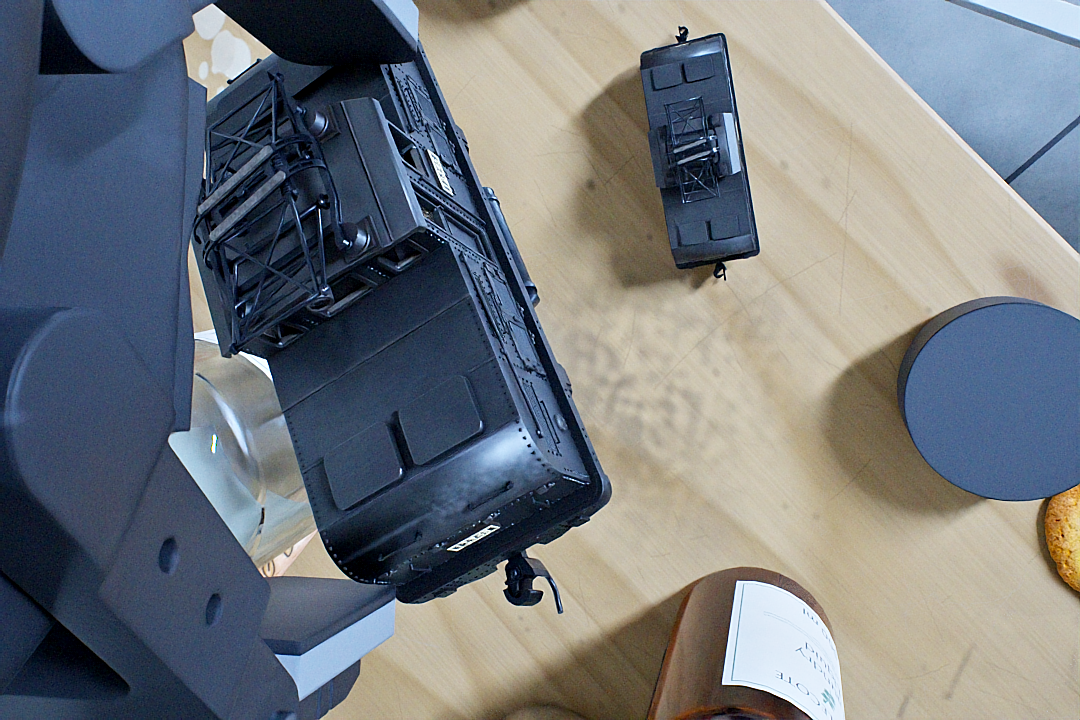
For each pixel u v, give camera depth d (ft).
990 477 1.342
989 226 1.397
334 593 0.459
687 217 1.390
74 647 0.281
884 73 1.404
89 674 0.275
